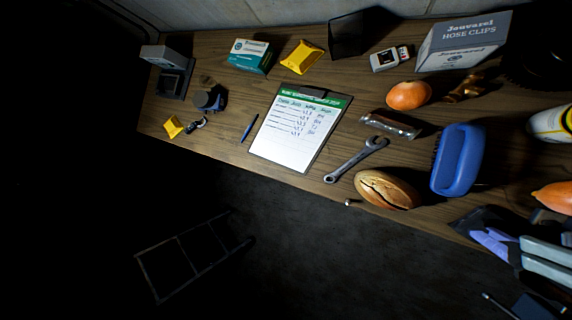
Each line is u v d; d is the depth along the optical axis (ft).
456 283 3.448
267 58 1.704
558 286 0.612
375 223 4.025
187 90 2.342
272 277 5.135
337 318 4.383
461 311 3.419
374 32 1.427
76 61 3.933
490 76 1.151
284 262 4.974
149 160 5.264
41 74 3.615
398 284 3.846
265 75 1.847
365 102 1.457
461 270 3.416
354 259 4.213
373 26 1.430
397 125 1.259
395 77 1.369
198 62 2.255
